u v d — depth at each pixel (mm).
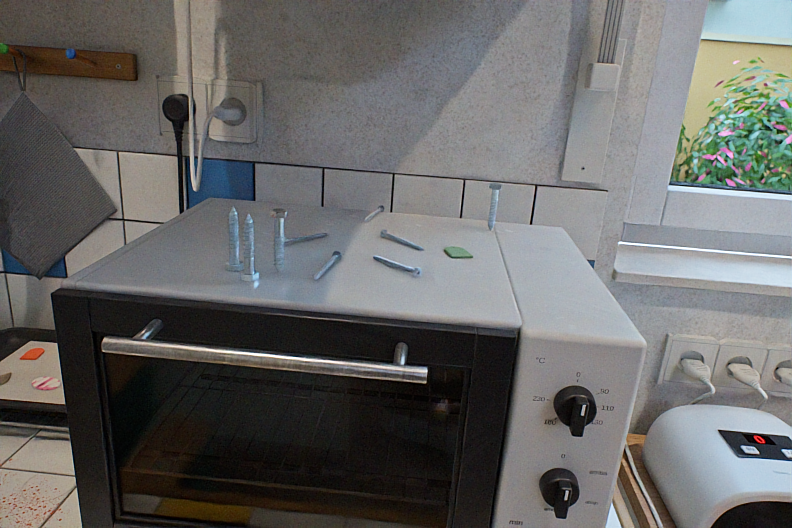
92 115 844
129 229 885
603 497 476
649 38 758
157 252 542
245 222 477
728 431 753
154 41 805
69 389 477
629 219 957
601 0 748
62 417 755
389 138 823
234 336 451
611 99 780
